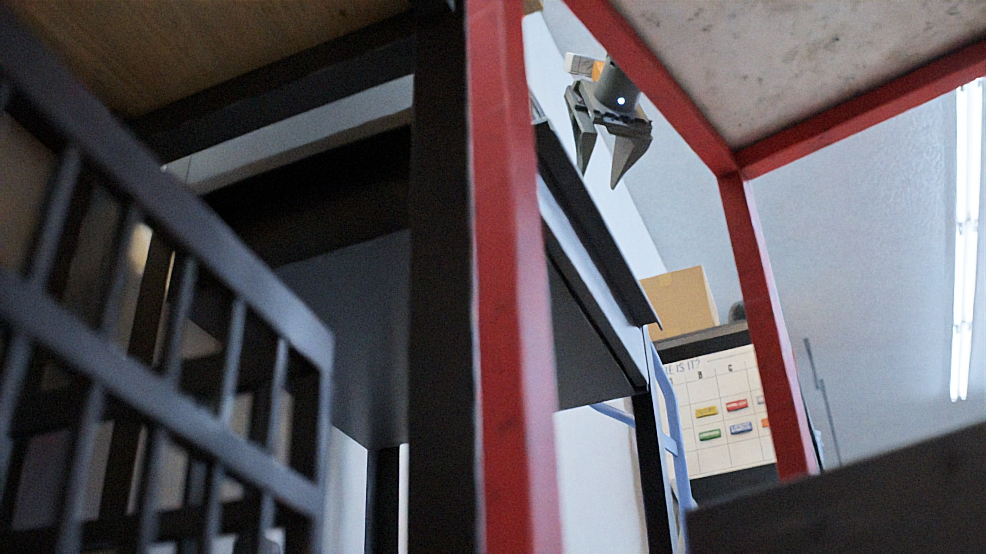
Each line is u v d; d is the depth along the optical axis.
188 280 0.396
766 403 0.832
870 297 5.547
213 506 0.376
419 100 0.745
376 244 0.916
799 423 0.805
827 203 4.744
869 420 7.107
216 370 0.413
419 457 0.570
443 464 0.561
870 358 6.222
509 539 0.402
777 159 0.957
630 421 1.802
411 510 0.553
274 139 0.999
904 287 5.467
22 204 0.875
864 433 7.321
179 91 0.928
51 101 0.329
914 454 0.375
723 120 0.945
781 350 0.846
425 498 0.554
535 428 0.430
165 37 0.867
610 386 1.192
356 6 0.850
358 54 0.818
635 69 0.845
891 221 4.895
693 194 4.647
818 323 5.784
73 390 0.554
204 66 0.902
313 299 0.994
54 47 0.867
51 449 0.746
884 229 4.955
